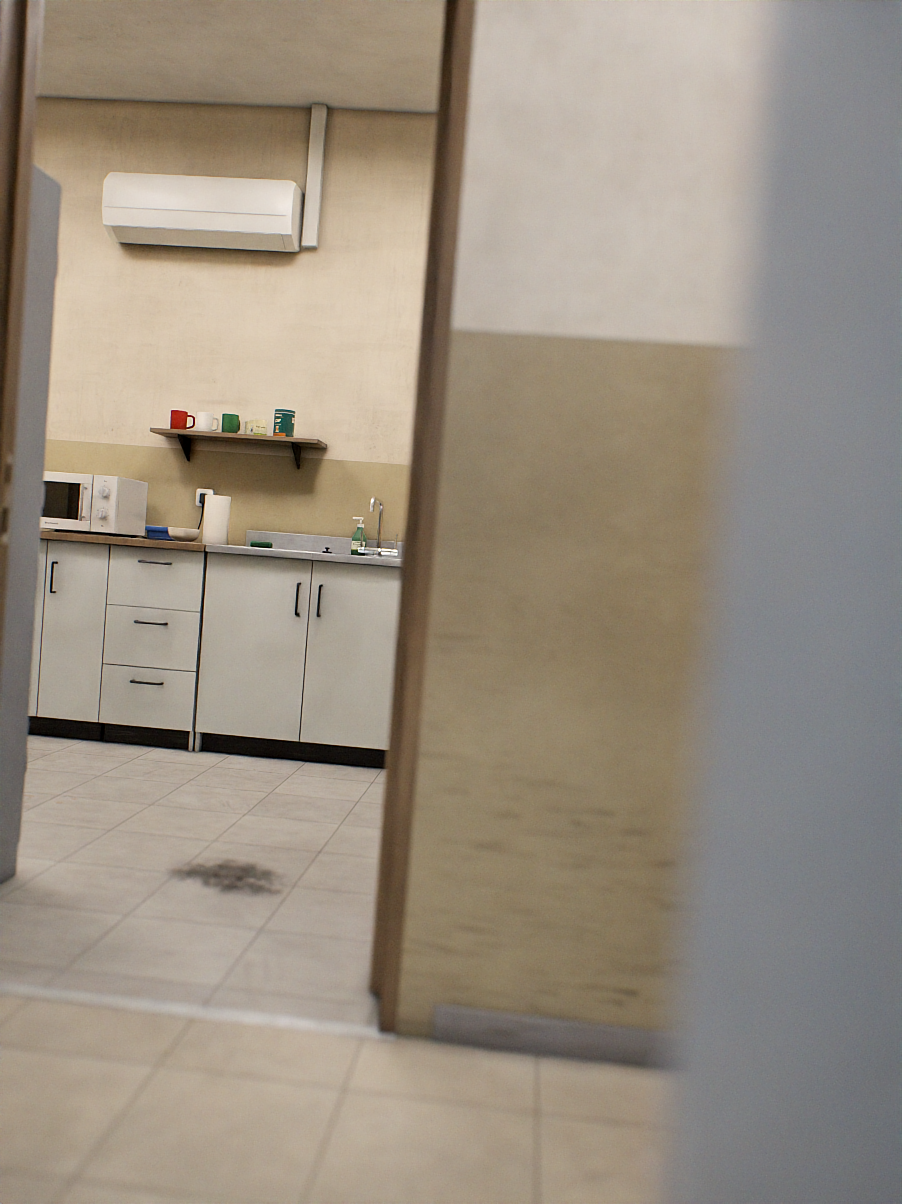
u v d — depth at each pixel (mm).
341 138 4796
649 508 1867
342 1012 2023
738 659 377
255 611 4315
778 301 361
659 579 1870
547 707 1895
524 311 1877
